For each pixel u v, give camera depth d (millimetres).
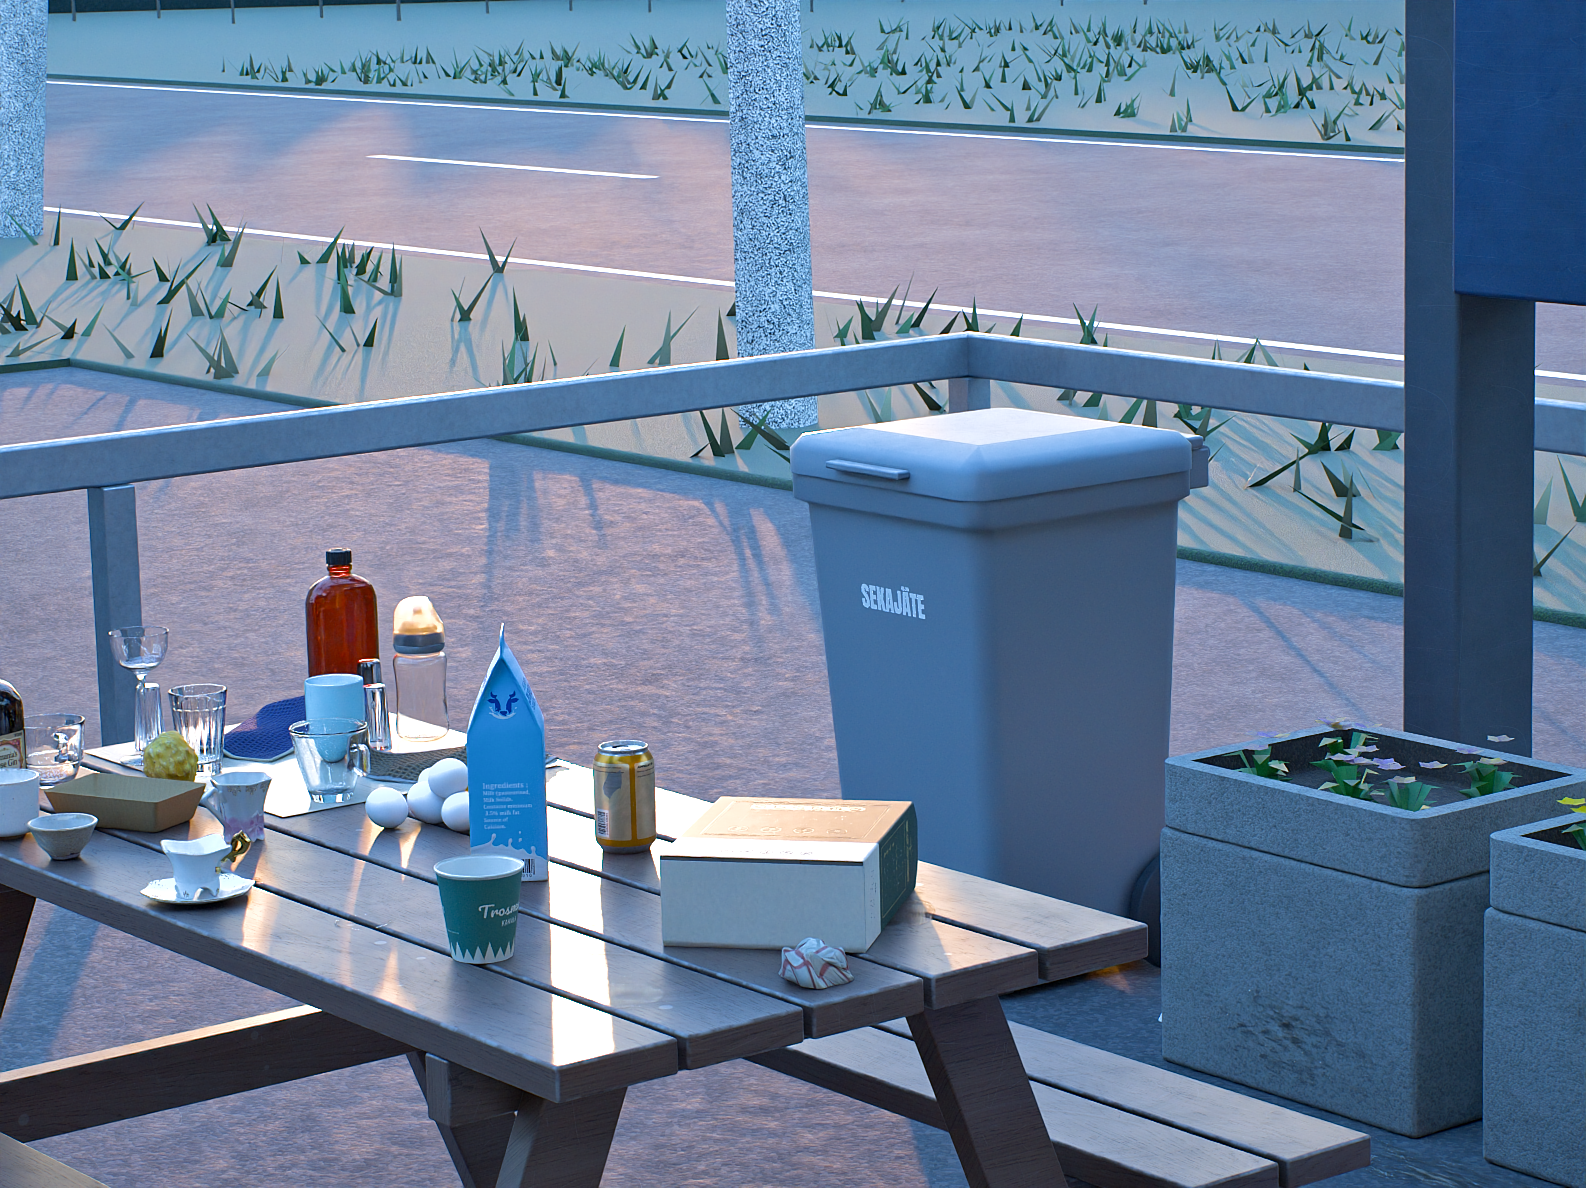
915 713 6337
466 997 3829
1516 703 6372
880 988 3826
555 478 11885
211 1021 6344
